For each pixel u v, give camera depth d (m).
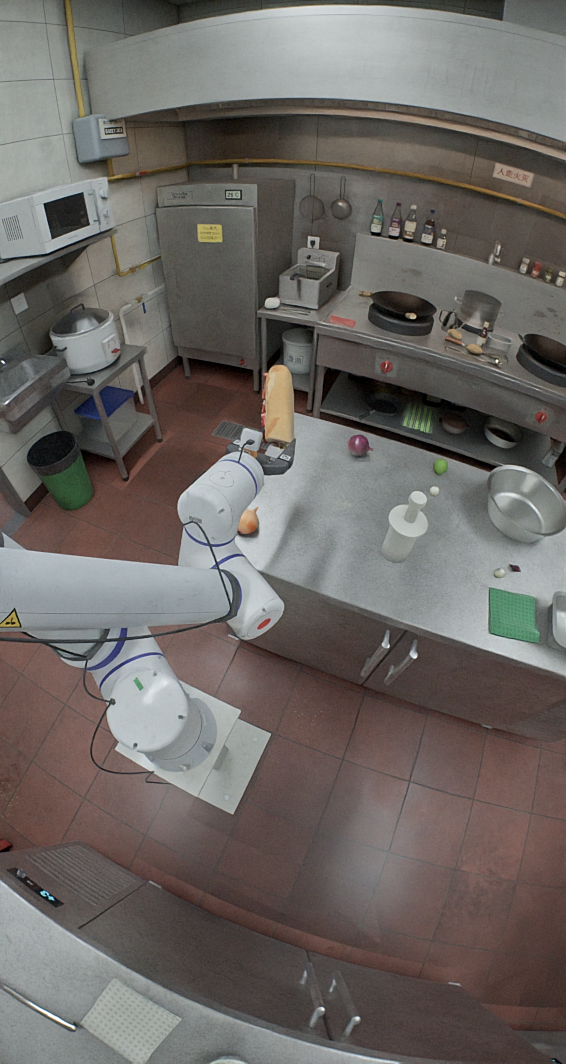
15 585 0.319
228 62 0.965
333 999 0.600
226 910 1.066
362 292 2.313
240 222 1.850
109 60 0.999
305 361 2.636
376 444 1.347
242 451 0.689
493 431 2.438
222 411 2.756
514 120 0.835
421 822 1.260
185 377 3.052
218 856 1.191
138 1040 0.369
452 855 1.169
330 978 0.720
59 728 1.451
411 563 1.049
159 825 1.251
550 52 0.576
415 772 1.384
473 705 1.244
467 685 1.135
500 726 1.327
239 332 2.459
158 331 2.725
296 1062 0.359
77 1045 0.344
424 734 1.478
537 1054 0.346
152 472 2.372
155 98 1.147
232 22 0.814
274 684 1.618
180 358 3.149
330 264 2.291
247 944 0.816
